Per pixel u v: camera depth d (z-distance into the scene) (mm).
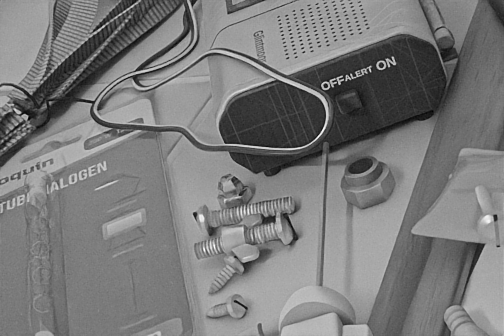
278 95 544
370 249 504
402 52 539
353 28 552
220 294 514
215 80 571
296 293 459
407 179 530
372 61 540
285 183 557
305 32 563
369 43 540
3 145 647
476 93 546
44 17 767
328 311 455
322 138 529
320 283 477
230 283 518
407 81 545
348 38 547
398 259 483
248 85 546
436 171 515
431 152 526
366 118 551
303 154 557
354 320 459
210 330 500
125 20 692
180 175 589
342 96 543
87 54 685
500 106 532
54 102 667
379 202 523
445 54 560
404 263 480
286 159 558
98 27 695
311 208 537
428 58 541
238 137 551
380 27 545
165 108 639
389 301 467
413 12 557
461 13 613
